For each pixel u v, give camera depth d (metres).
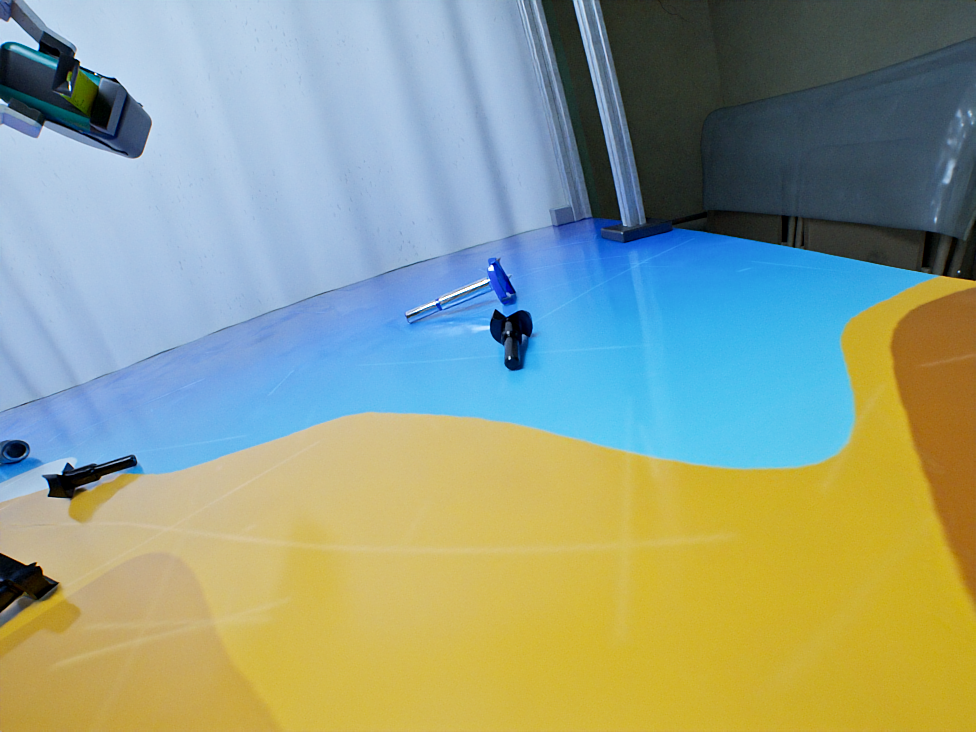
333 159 0.650
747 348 0.198
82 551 0.174
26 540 0.196
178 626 0.121
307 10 0.568
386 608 0.116
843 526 0.099
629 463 0.148
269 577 0.136
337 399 0.267
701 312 0.249
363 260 0.712
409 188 0.692
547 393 0.208
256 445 0.236
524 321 0.273
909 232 0.871
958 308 0.176
